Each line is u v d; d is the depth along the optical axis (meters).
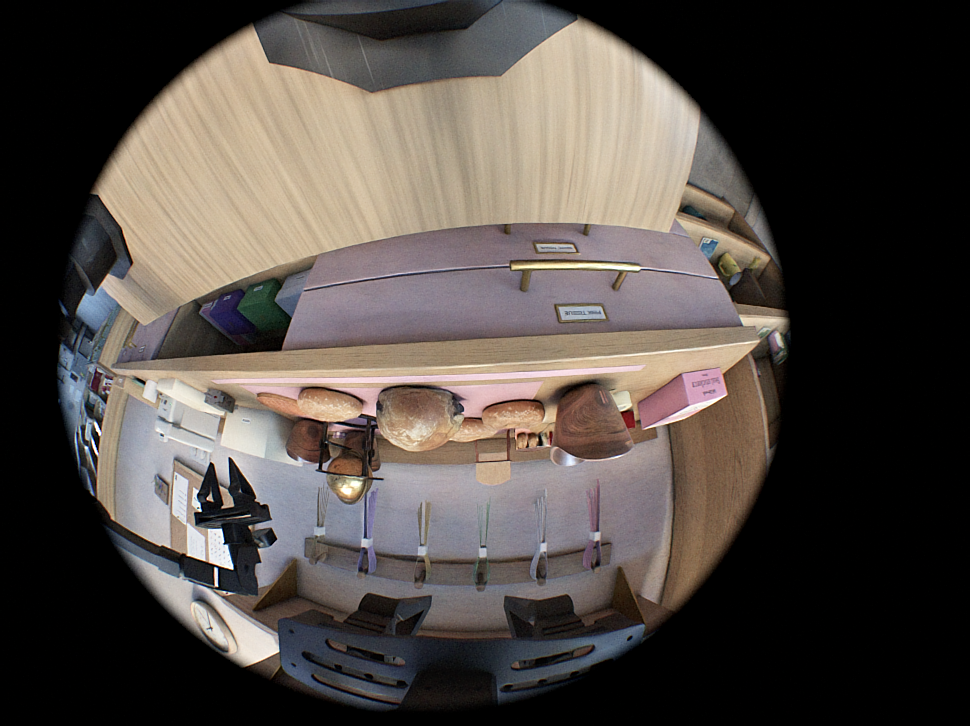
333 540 0.500
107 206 0.097
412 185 0.181
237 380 0.303
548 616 0.060
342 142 0.144
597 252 0.289
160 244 0.194
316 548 0.476
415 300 0.299
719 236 0.349
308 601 0.392
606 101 0.084
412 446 0.259
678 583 0.163
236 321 0.542
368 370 0.241
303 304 0.338
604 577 0.318
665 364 0.206
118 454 0.773
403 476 0.566
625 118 0.090
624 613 0.192
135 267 0.214
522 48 0.065
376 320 0.295
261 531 0.311
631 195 0.149
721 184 0.392
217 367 0.289
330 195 0.187
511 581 0.374
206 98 0.072
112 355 0.894
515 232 0.332
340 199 0.191
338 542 0.496
